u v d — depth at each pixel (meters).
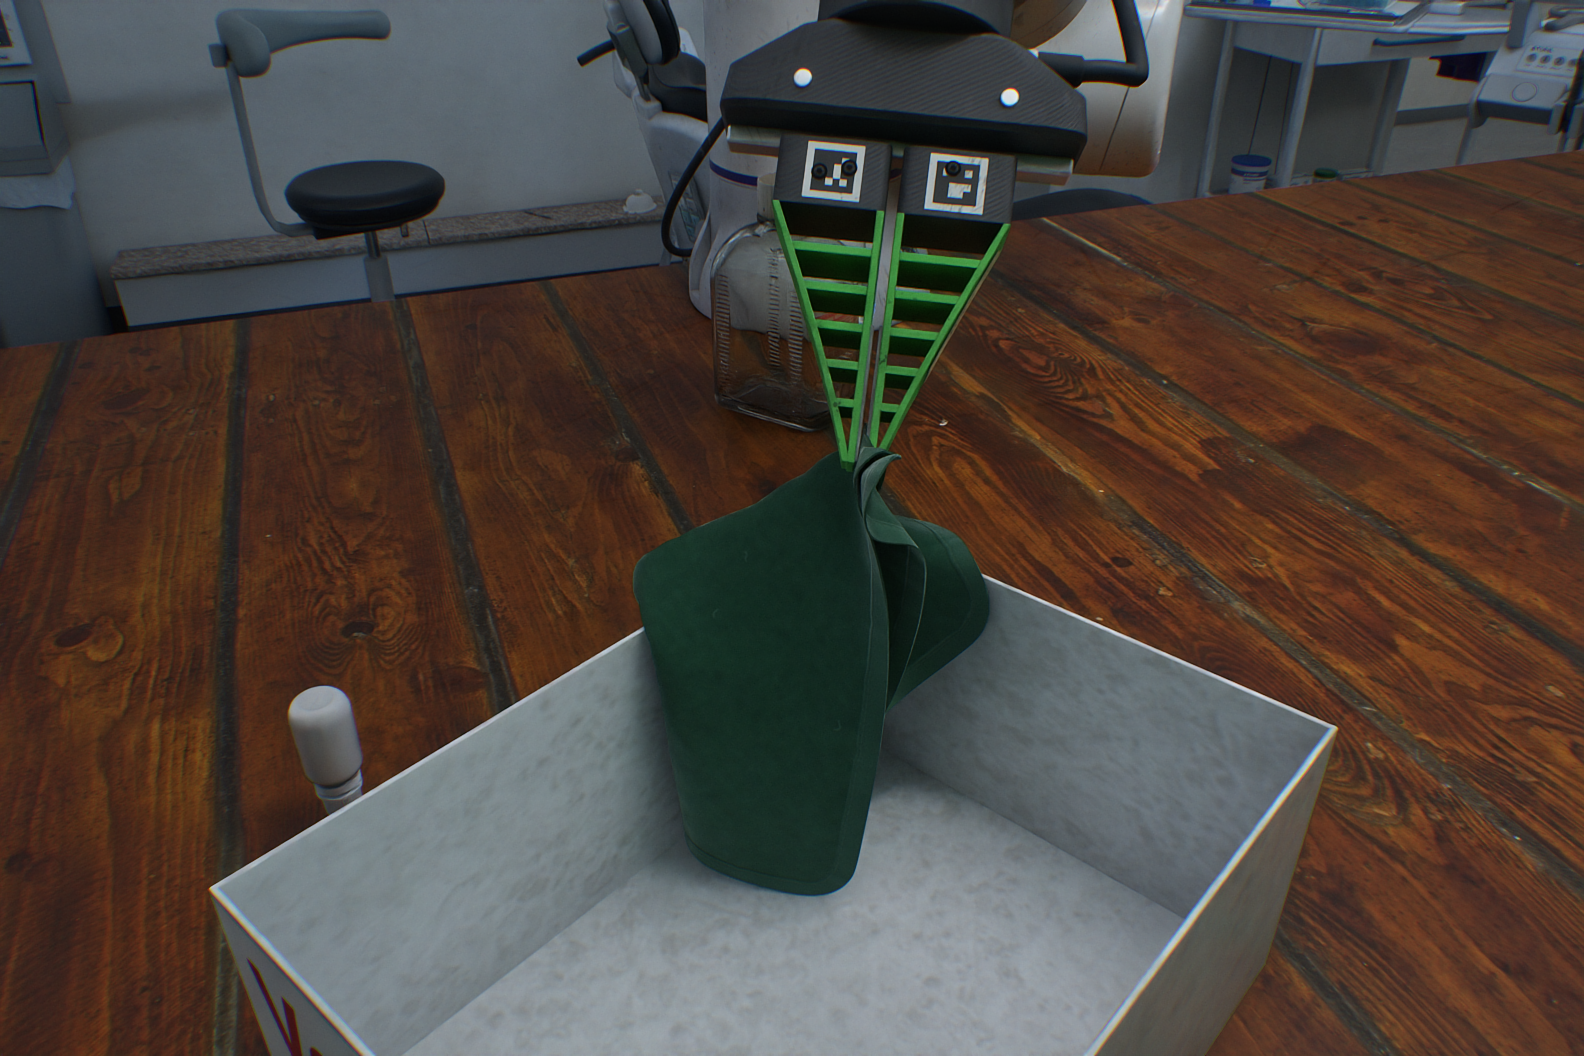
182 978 0.421
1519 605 0.608
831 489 0.395
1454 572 0.635
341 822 0.338
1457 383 0.837
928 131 0.377
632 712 0.422
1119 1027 0.280
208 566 0.647
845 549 0.397
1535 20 1.974
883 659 0.394
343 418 0.801
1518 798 0.492
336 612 0.610
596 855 0.435
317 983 0.353
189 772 0.510
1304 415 0.796
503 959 0.415
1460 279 1.015
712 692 0.411
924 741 0.497
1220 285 1.007
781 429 0.783
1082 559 0.648
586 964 0.423
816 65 0.372
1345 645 0.581
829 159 0.375
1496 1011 0.406
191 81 3.107
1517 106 1.952
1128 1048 0.296
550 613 0.608
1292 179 3.300
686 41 2.408
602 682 0.403
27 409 0.816
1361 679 0.559
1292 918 0.440
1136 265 1.051
